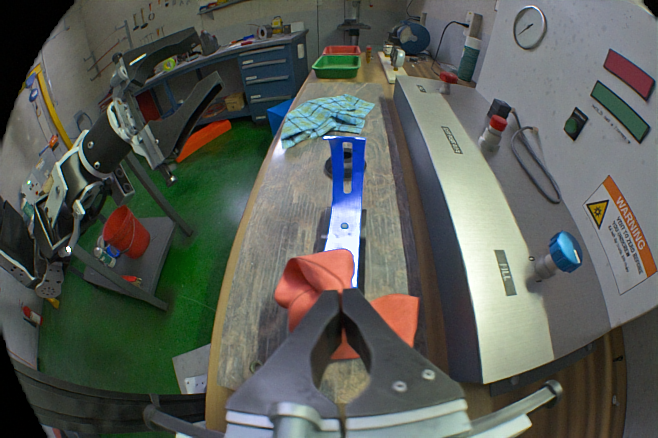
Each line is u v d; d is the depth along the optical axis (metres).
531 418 0.145
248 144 1.781
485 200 0.216
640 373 0.100
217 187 1.483
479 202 0.214
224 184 1.500
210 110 1.872
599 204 0.165
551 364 0.174
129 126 0.105
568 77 0.165
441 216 0.227
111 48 0.797
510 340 0.138
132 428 0.103
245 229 0.268
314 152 0.352
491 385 0.172
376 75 0.602
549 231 0.198
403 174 0.332
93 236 1.176
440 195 0.229
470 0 0.513
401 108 0.397
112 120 0.090
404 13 1.470
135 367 0.726
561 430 0.124
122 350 0.755
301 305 0.144
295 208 0.286
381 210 0.289
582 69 0.133
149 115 1.907
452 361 0.177
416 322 0.205
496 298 0.158
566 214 0.216
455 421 0.053
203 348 0.499
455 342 0.177
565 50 0.146
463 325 0.167
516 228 0.198
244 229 0.268
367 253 0.254
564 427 0.125
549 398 0.051
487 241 0.188
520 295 0.159
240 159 1.662
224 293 0.221
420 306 0.222
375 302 0.187
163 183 1.528
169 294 1.015
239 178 1.533
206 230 1.271
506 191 0.227
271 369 0.075
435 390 0.064
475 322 0.148
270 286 0.228
